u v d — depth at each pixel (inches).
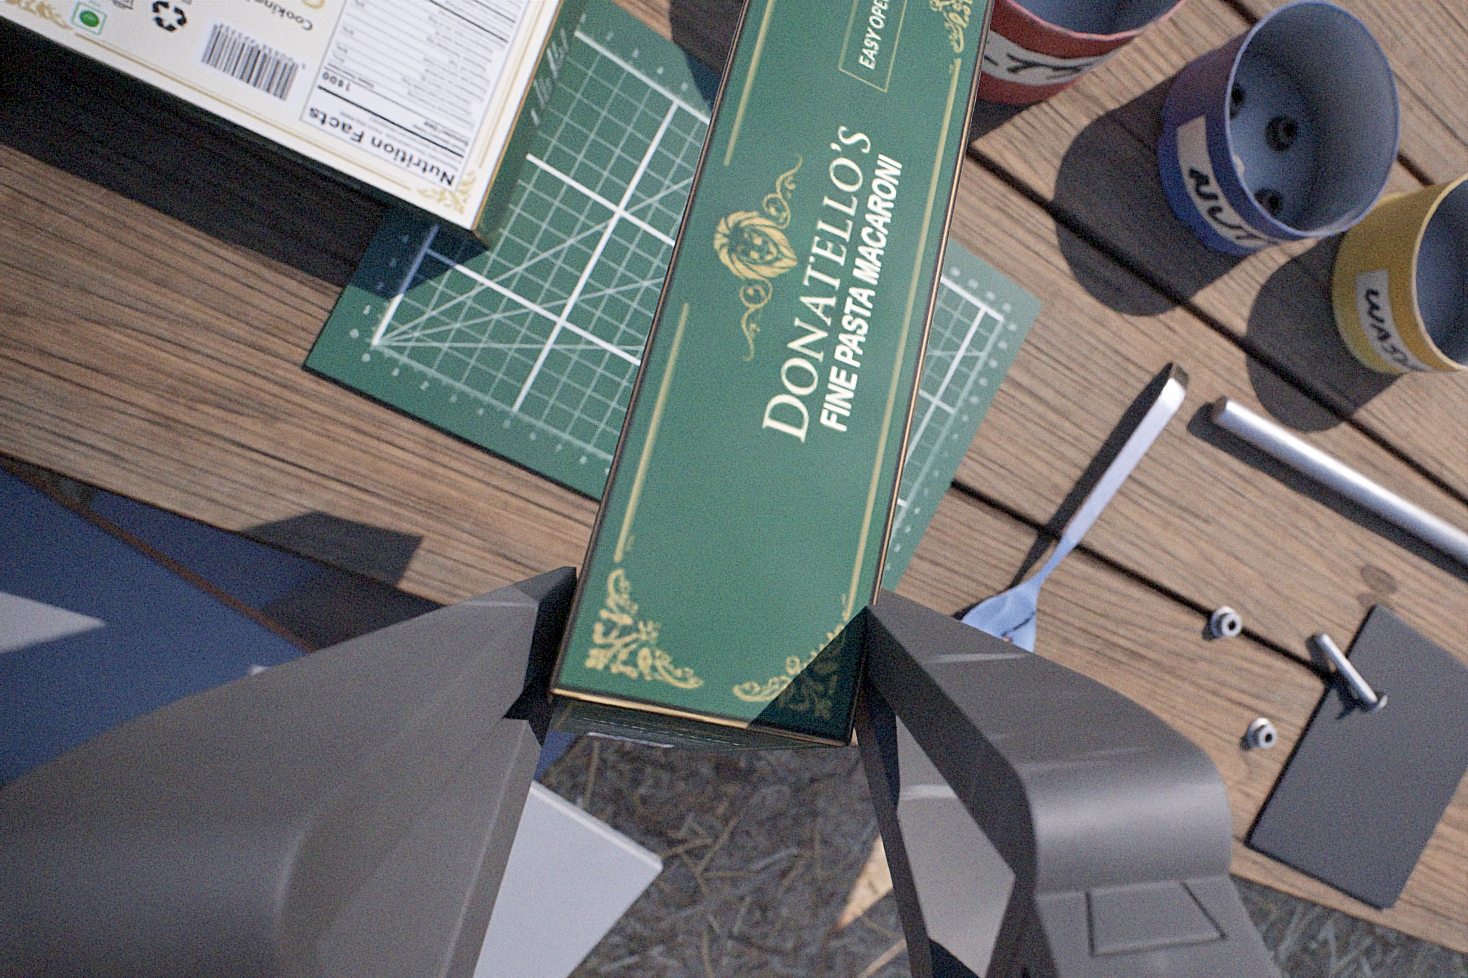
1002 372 17.14
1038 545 18.26
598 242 14.12
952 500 17.36
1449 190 19.30
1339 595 21.66
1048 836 2.97
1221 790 3.23
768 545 4.68
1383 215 18.93
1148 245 17.98
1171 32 17.34
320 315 13.04
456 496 14.12
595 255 14.14
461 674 3.43
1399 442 21.52
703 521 4.54
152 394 12.47
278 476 13.19
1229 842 3.21
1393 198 19.40
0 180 11.51
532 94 12.45
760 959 53.53
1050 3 16.15
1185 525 19.55
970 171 16.32
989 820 3.33
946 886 4.30
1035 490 17.99
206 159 12.24
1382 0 19.07
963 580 17.76
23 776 2.39
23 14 10.29
